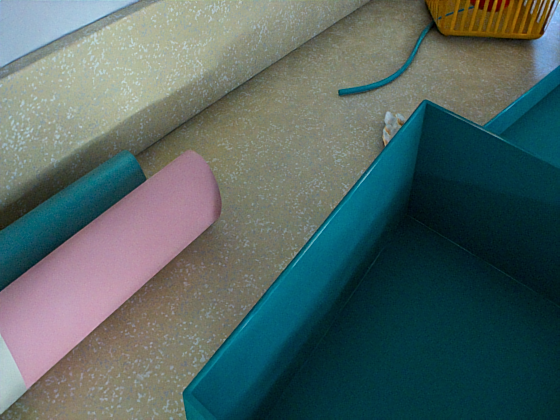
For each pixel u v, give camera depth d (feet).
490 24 1.904
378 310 1.101
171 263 1.195
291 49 1.856
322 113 1.610
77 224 1.115
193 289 1.147
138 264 1.058
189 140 1.507
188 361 1.027
